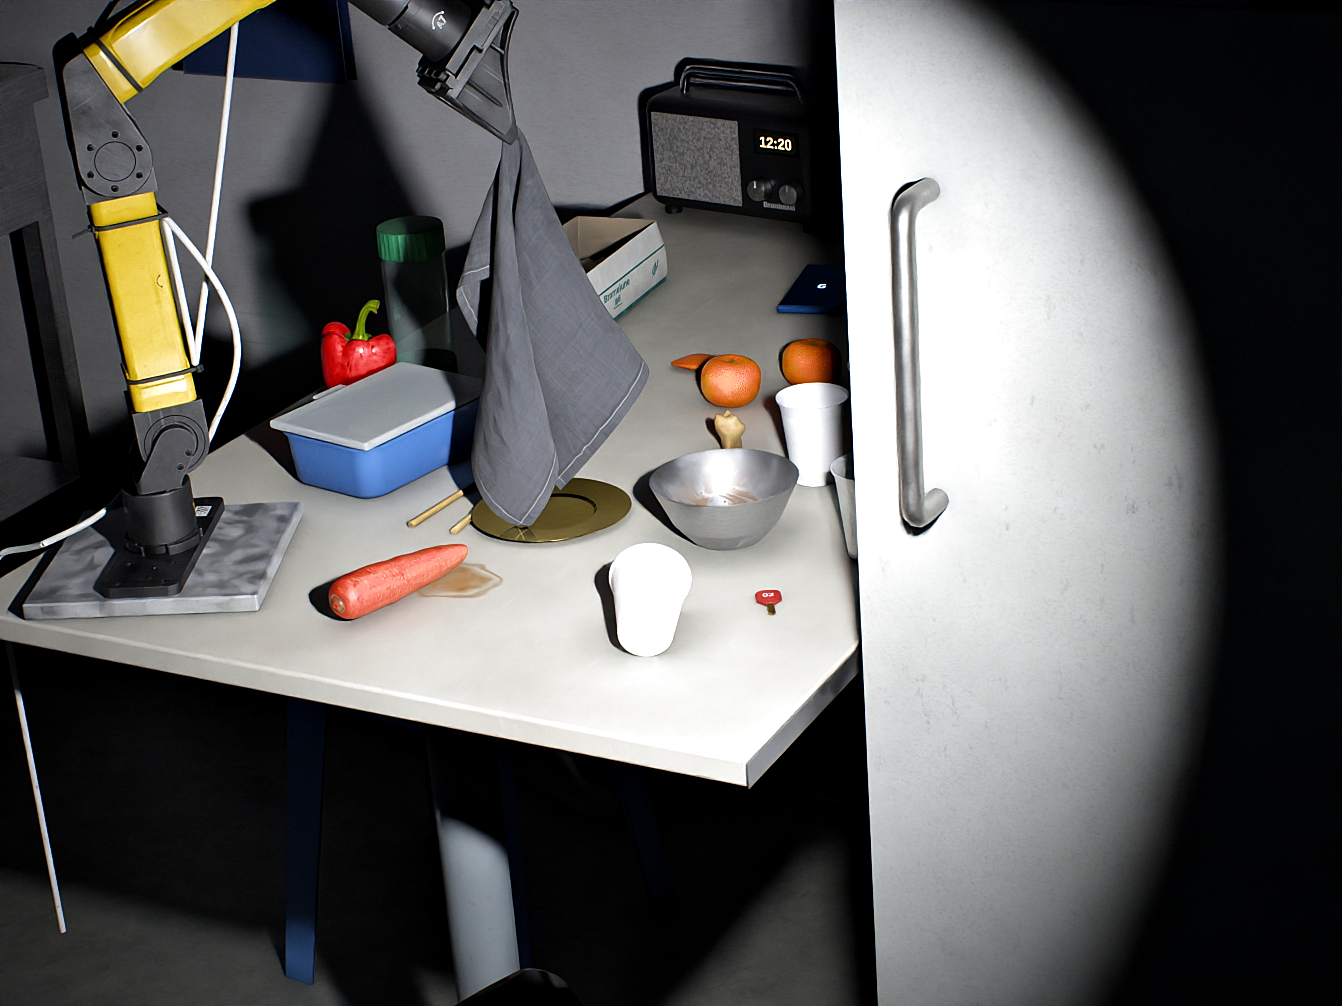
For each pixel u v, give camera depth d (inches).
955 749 78.12
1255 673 71.94
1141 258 68.93
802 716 78.98
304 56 138.84
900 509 75.84
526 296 91.07
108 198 85.30
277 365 152.54
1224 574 71.26
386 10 86.29
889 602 77.30
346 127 143.45
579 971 118.27
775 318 112.57
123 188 84.86
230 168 148.50
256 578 88.95
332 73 138.49
